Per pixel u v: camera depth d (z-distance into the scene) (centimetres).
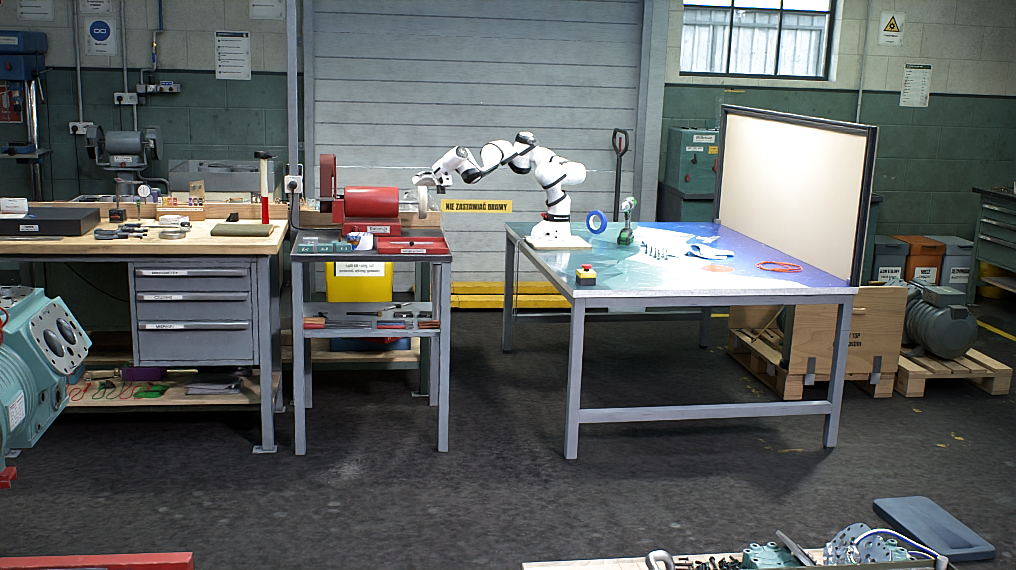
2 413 201.6
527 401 475.4
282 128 657.9
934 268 707.3
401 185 663.0
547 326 607.7
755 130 507.0
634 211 688.8
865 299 480.3
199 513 349.9
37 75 592.2
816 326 479.9
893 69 709.7
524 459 407.2
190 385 420.6
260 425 433.6
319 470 389.6
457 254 679.9
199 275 381.5
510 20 657.4
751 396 492.9
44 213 393.5
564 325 611.2
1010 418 472.5
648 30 659.9
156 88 635.2
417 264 519.9
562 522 353.2
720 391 498.9
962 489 390.6
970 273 696.2
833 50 708.1
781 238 479.0
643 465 405.1
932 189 736.8
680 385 506.1
